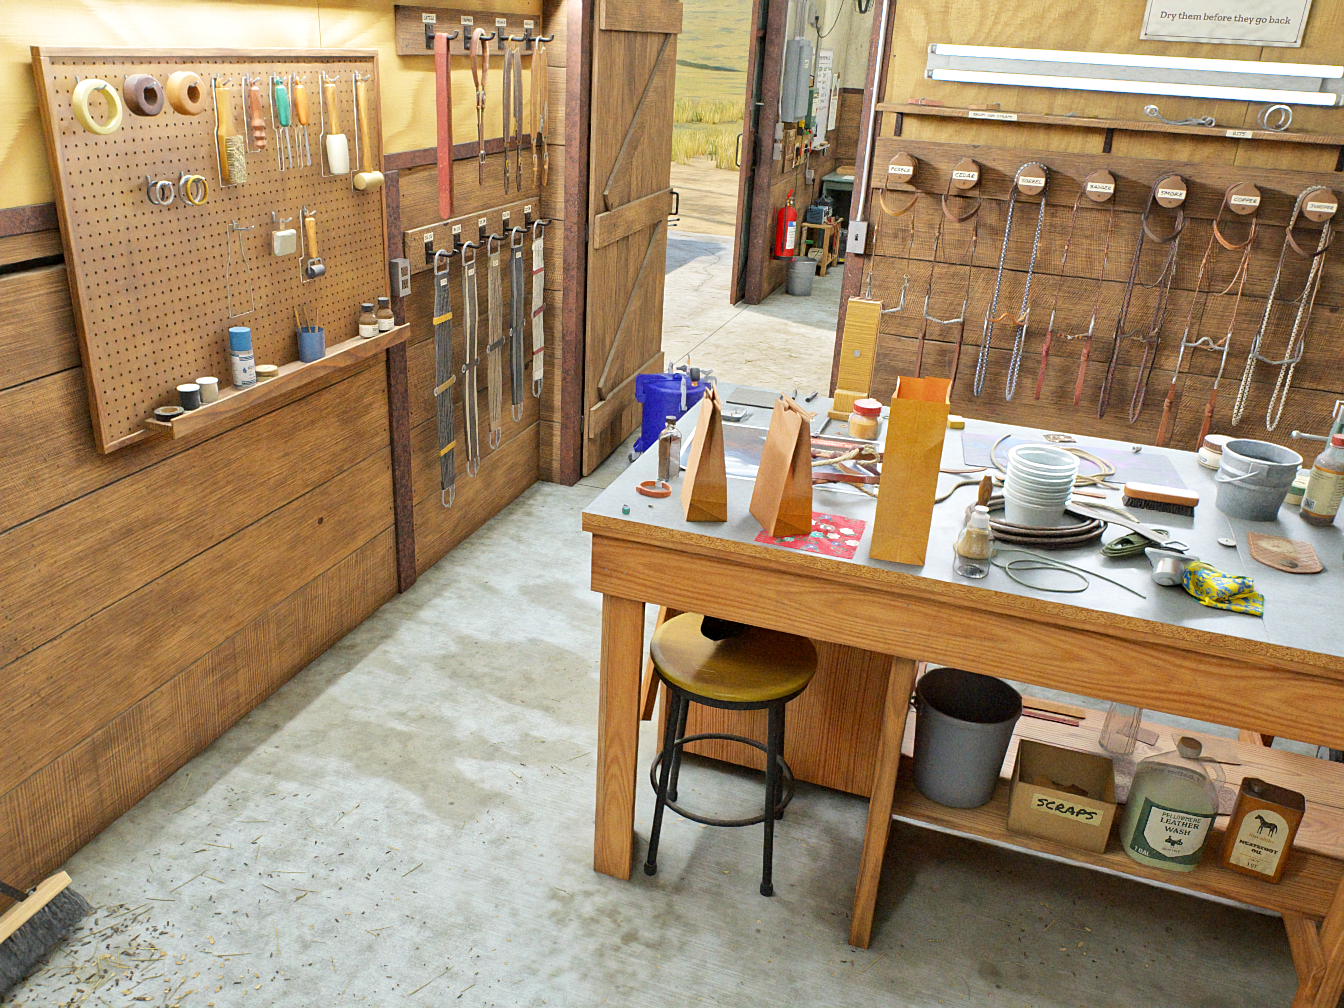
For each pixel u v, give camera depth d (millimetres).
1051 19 3514
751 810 2822
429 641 3505
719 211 12418
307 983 2245
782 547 2077
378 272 3261
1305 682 1857
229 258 2643
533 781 2883
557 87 4123
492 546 4164
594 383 4704
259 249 2740
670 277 8919
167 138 2391
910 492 1994
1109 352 3824
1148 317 3741
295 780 2836
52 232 2196
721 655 2442
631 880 2566
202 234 2543
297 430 3074
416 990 2240
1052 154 3635
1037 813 2305
